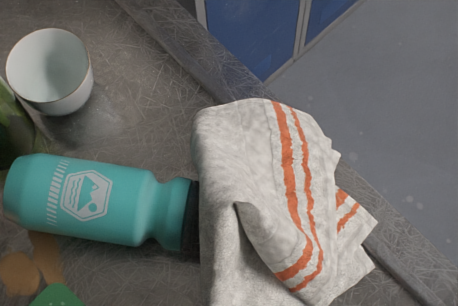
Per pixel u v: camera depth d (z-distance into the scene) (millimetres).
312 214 604
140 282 623
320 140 642
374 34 1742
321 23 1615
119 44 718
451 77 1690
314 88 1689
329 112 1664
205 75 688
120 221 578
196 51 712
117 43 718
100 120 685
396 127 1644
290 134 636
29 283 625
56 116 688
